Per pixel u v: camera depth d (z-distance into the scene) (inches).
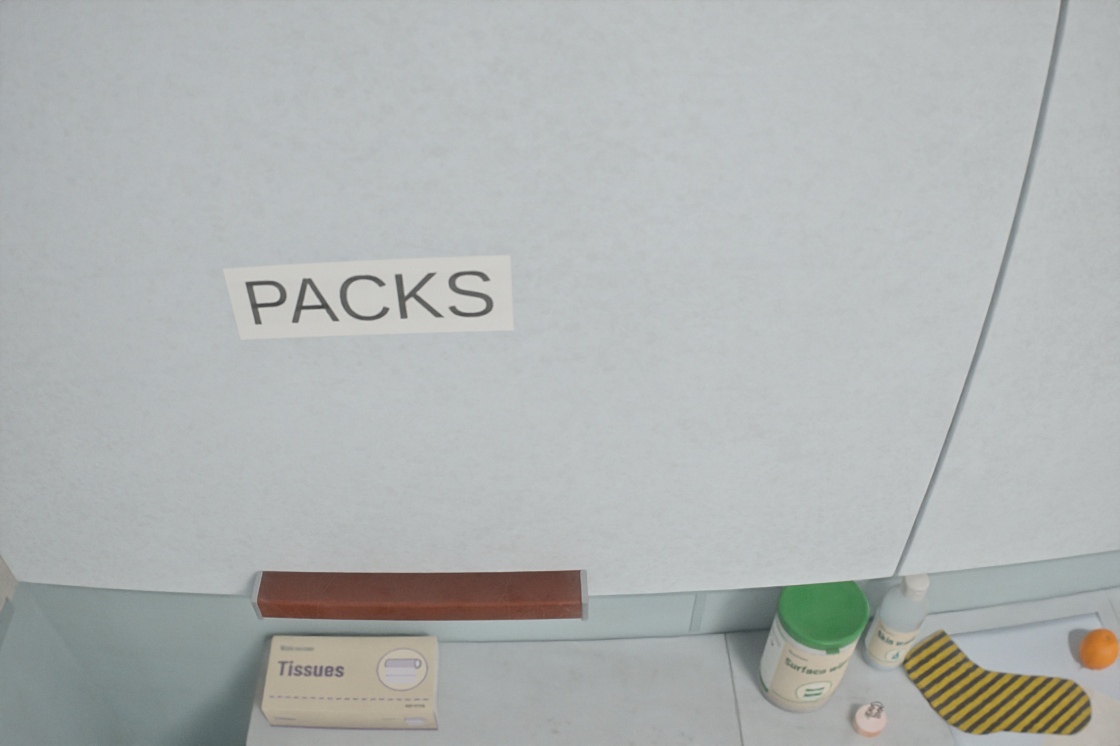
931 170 14.29
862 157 14.16
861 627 37.00
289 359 16.61
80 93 12.82
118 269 15.11
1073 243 15.21
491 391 17.25
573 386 17.22
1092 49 12.61
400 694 39.92
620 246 15.25
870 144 14.00
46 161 13.56
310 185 14.28
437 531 19.82
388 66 13.01
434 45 12.83
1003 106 13.44
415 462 18.42
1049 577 43.61
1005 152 14.01
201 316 15.88
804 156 14.17
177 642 44.87
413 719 39.65
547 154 14.10
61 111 12.98
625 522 19.77
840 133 13.88
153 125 13.34
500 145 13.97
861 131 13.85
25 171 13.63
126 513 19.38
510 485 18.92
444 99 13.42
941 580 42.89
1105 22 12.25
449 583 20.52
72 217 14.33
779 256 15.43
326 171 14.13
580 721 40.77
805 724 40.13
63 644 45.44
